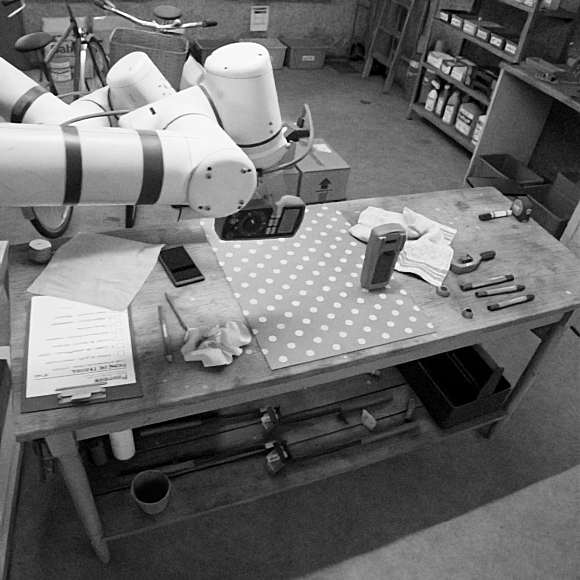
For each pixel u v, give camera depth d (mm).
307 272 1374
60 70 4221
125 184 635
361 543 1656
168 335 1153
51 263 1290
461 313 1323
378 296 1333
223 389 1070
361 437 1754
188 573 1528
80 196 620
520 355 2387
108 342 1120
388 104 4598
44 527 1574
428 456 1932
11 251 1317
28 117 994
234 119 806
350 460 1683
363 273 1322
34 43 2254
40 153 574
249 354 1146
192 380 1076
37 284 1234
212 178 677
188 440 1681
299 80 4814
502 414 1885
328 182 2847
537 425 2089
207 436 1705
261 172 895
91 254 1339
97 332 1138
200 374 1090
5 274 1671
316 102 4431
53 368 1051
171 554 1565
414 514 1750
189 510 1498
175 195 682
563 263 1551
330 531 1678
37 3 4119
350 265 1416
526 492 1850
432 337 1246
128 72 1018
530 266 1517
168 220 2885
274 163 904
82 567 1499
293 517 1702
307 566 1583
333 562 1601
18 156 561
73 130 605
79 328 1141
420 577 1587
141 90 1046
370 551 1639
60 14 4242
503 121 3386
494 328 1319
